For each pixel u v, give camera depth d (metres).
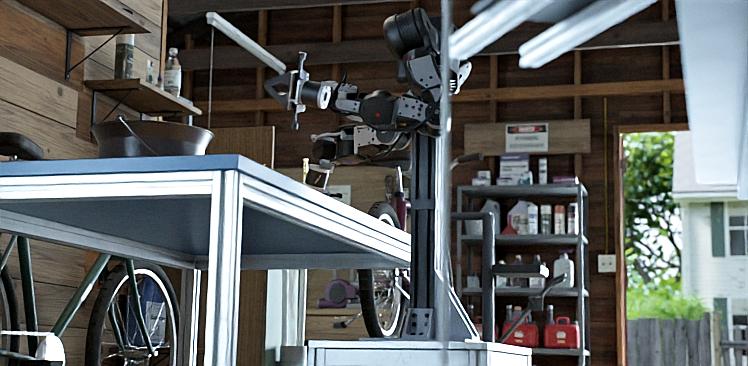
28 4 4.056
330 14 9.332
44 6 4.071
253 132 4.930
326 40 9.304
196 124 9.477
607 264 8.371
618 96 8.636
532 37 7.809
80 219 2.904
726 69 1.189
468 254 8.641
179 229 3.069
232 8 7.049
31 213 2.811
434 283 2.773
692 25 1.047
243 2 7.037
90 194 2.247
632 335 14.692
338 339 8.183
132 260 4.095
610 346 8.374
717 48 1.116
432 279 2.776
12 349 3.399
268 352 4.798
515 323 6.551
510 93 8.755
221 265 2.162
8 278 3.376
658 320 14.642
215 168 2.175
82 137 4.407
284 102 2.751
